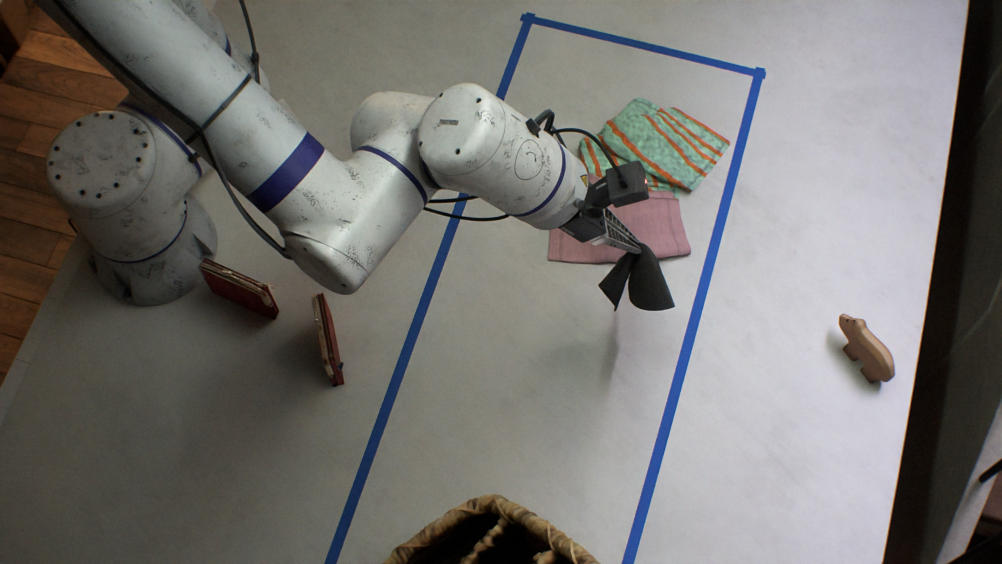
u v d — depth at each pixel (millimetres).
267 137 1152
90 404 1659
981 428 1749
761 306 1714
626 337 1696
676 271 1741
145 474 1614
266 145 1152
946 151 1828
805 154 1827
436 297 1726
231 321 1713
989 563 1969
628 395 1657
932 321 2248
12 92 2856
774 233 1767
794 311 1710
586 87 1885
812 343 1688
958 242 2195
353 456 1623
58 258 2650
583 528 1576
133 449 1629
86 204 1481
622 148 1775
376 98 1298
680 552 1560
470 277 1740
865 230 1767
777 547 1560
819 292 1723
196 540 1573
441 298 1726
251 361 1686
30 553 1565
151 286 1685
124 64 1087
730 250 1755
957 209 2268
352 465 1617
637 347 1689
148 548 1568
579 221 1298
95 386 1671
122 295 1718
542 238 1767
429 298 1726
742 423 1637
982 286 1948
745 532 1570
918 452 2094
